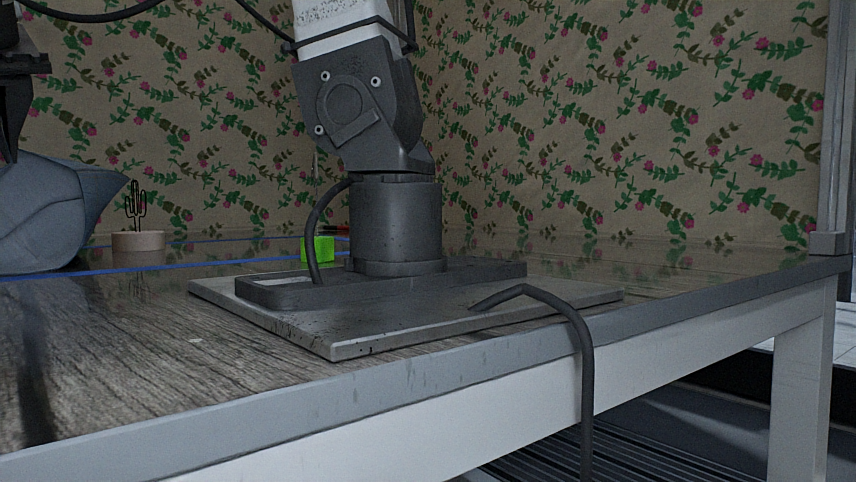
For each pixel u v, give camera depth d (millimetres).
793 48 668
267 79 1096
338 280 312
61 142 885
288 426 191
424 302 298
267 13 1087
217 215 1050
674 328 388
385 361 218
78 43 891
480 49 1095
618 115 860
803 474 633
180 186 1005
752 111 708
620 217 867
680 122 783
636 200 844
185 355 227
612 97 867
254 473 194
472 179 1133
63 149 887
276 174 1121
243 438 180
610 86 869
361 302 298
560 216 960
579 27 909
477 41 1101
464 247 709
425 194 334
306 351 233
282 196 1132
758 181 707
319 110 322
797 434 636
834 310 635
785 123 679
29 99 481
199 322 287
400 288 322
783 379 644
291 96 1131
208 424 173
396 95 321
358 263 344
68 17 377
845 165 609
